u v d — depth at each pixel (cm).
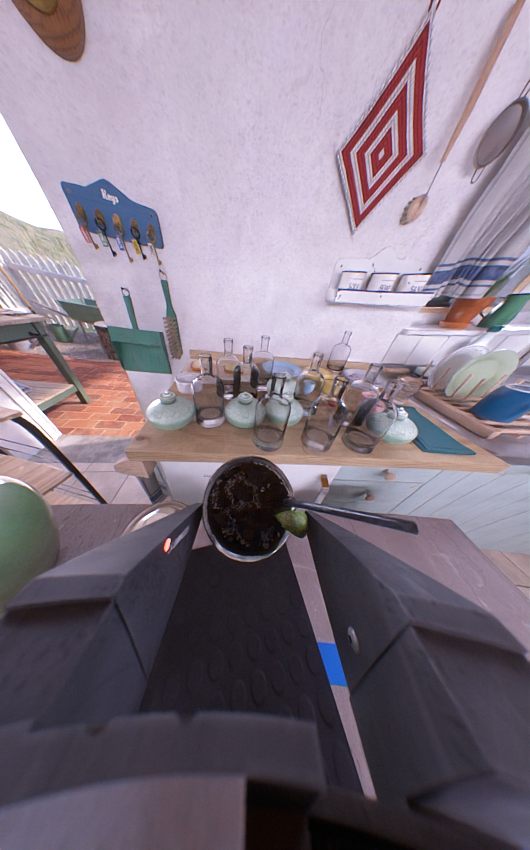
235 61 52.3
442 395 81.9
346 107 55.9
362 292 69.7
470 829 6.3
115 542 7.7
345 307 81.5
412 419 62.1
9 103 56.2
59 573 5.9
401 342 91.3
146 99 54.3
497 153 61.7
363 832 5.1
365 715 7.6
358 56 53.2
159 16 50.4
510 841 6.2
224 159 58.4
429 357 97.0
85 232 63.9
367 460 46.8
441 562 42.7
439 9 52.4
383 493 71.5
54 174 60.8
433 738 5.3
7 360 249.6
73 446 150.1
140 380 99.1
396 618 5.9
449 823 6.2
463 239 67.7
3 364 240.6
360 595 7.5
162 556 8.1
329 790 5.1
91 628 5.1
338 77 54.0
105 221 63.8
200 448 44.0
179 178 60.0
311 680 29.0
